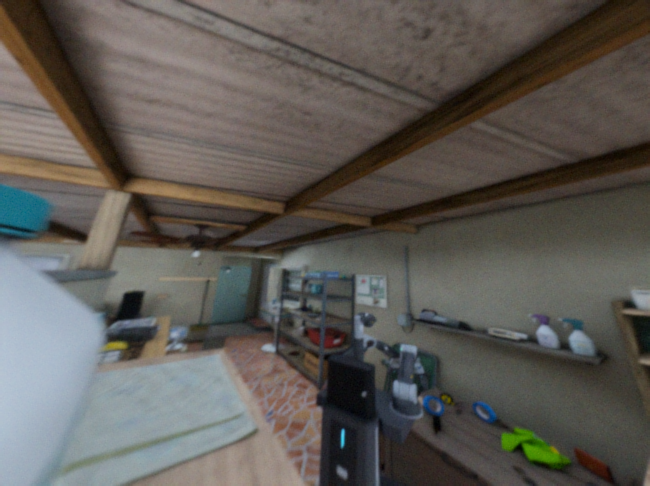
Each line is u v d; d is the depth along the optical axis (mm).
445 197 1400
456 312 1772
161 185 1148
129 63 500
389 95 585
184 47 463
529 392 1342
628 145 818
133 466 157
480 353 1585
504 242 1604
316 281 3605
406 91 575
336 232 2333
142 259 3685
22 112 660
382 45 458
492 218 1699
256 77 535
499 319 1535
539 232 1456
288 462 165
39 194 1386
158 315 3628
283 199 1456
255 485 146
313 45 458
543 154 886
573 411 1191
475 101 543
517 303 1474
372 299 2514
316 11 399
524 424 1331
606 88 564
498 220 1664
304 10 397
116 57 486
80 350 68
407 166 987
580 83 548
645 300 1005
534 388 1328
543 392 1295
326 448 969
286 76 530
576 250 1303
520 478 921
